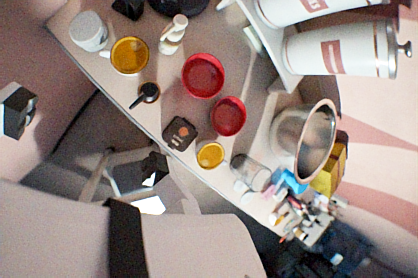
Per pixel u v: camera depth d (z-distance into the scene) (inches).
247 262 2.52
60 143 30.89
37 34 5.41
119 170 29.80
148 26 8.83
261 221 22.25
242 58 12.60
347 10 6.11
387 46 3.53
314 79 13.76
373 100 9.28
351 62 5.98
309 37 7.90
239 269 2.21
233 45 11.88
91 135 35.05
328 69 7.89
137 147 41.68
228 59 12.10
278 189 20.98
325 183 17.92
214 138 13.75
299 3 5.82
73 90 18.85
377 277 24.79
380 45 3.85
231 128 13.53
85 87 22.77
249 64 13.06
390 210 13.25
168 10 8.37
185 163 13.26
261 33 9.33
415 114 5.56
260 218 21.74
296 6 6.14
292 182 18.01
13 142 9.75
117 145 39.01
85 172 36.48
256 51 12.96
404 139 7.62
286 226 28.26
